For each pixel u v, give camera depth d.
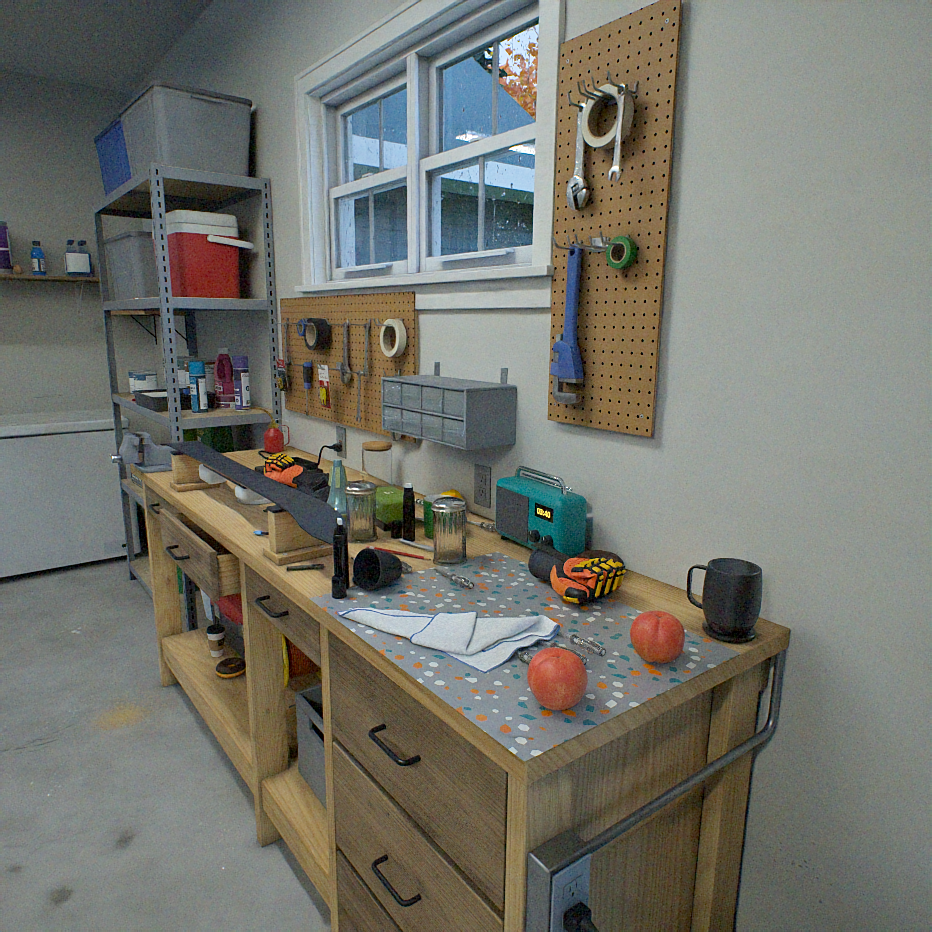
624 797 1.104
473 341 1.835
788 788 1.254
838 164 1.059
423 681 1.015
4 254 3.867
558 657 0.946
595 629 1.193
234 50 2.894
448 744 1.034
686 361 1.317
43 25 3.294
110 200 3.087
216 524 1.788
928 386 0.998
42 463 3.742
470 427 1.649
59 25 3.293
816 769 1.206
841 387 1.095
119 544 4.051
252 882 1.771
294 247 2.656
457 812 1.037
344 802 1.382
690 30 1.228
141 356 4.577
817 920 1.239
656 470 1.405
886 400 1.045
